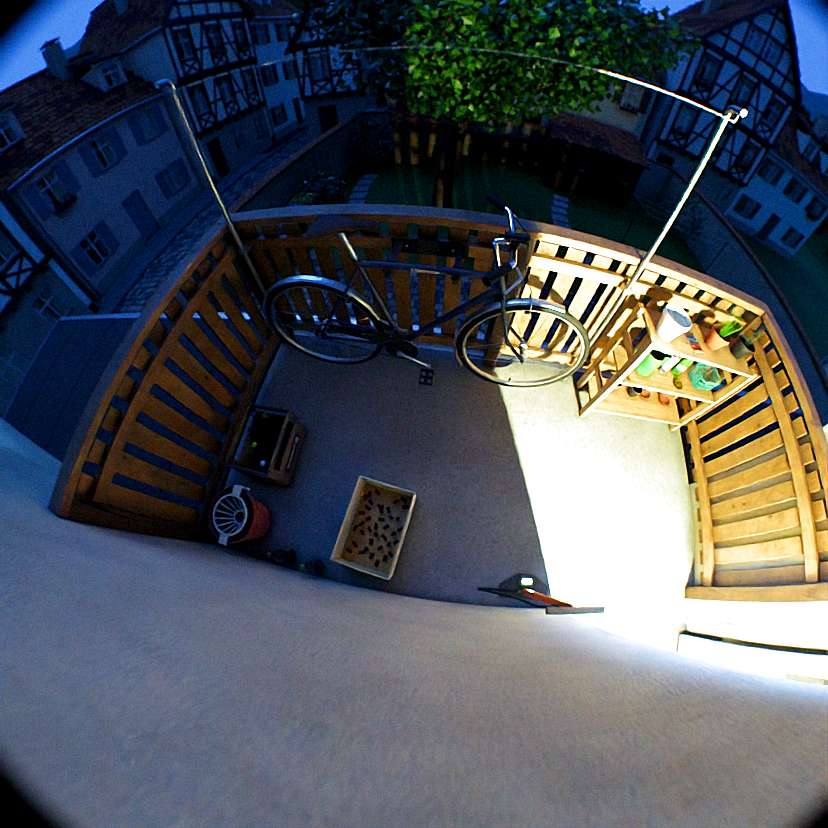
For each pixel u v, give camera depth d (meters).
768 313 0.970
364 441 1.689
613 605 1.273
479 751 0.228
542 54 2.639
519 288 1.325
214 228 1.086
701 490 1.383
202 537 1.235
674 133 8.213
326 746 0.203
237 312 1.435
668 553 1.381
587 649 0.625
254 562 1.225
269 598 0.743
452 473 1.617
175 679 0.216
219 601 0.565
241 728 0.186
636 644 0.614
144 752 0.090
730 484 1.190
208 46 5.583
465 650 0.630
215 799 0.083
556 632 0.825
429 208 1.089
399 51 2.858
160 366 0.947
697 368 1.333
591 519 1.498
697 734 0.171
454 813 0.126
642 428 1.754
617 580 1.335
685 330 1.011
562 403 1.826
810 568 0.564
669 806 0.081
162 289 0.897
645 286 1.153
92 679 0.128
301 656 0.431
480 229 1.074
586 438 1.719
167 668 0.229
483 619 1.002
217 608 0.517
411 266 1.073
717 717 0.188
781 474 0.878
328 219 0.923
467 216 1.064
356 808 0.121
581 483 1.593
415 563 1.401
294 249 1.331
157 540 0.876
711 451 1.386
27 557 0.225
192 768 0.103
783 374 0.902
